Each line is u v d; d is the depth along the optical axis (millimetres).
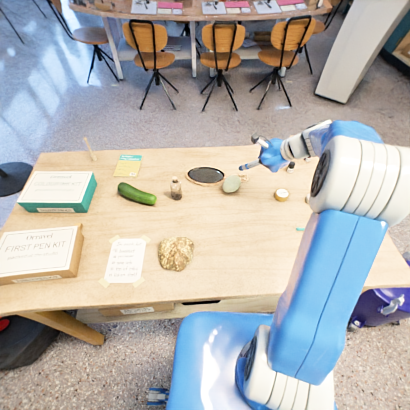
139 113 2729
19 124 2578
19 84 3018
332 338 306
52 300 686
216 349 510
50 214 859
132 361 1343
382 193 254
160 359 1351
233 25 2100
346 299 297
